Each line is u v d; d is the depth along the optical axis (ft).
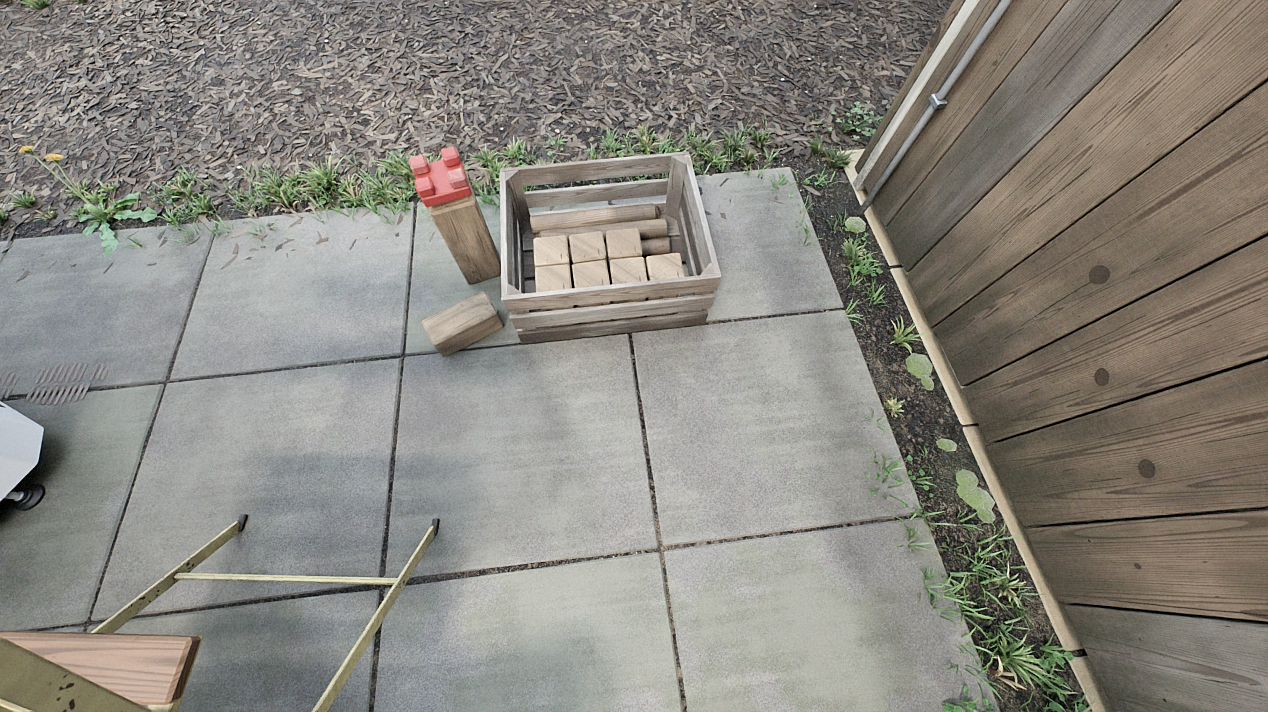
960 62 2.596
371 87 4.451
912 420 2.995
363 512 2.763
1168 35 1.738
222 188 3.900
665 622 2.505
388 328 3.304
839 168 3.960
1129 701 2.138
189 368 3.180
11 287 3.480
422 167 2.662
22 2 4.963
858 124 4.102
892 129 3.298
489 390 3.091
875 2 5.009
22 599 2.577
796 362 3.164
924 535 2.684
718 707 2.342
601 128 4.185
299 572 2.625
